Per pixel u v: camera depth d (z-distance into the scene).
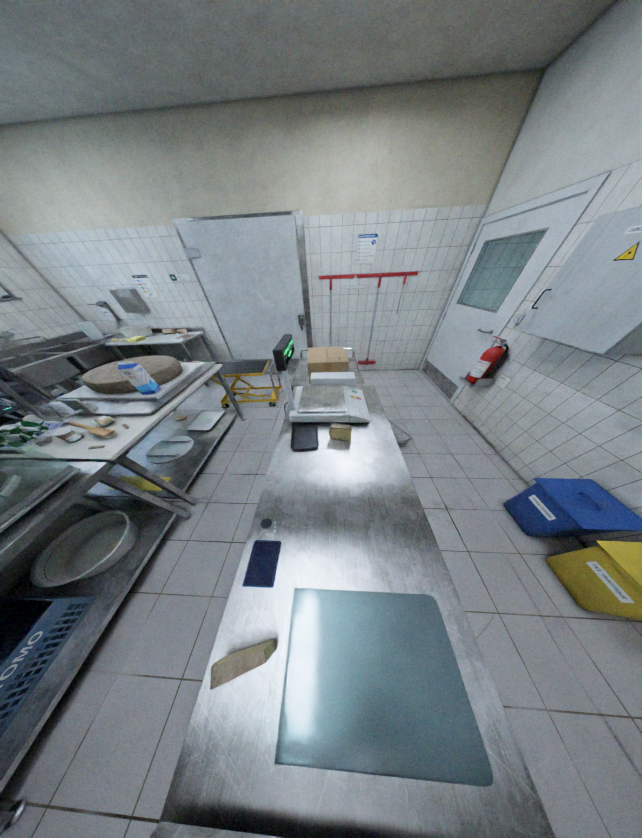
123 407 1.216
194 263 2.333
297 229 2.132
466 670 0.393
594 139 1.168
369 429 1.004
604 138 1.125
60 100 1.501
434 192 1.897
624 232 0.904
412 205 1.967
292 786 0.310
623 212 0.907
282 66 1.330
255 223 2.048
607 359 1.116
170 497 1.408
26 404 0.939
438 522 1.361
